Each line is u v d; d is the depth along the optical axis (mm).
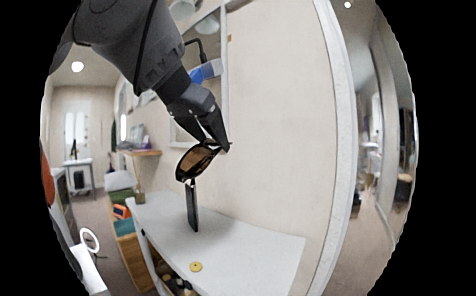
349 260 788
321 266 342
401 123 671
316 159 393
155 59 145
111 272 717
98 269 639
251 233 465
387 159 1151
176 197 790
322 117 376
